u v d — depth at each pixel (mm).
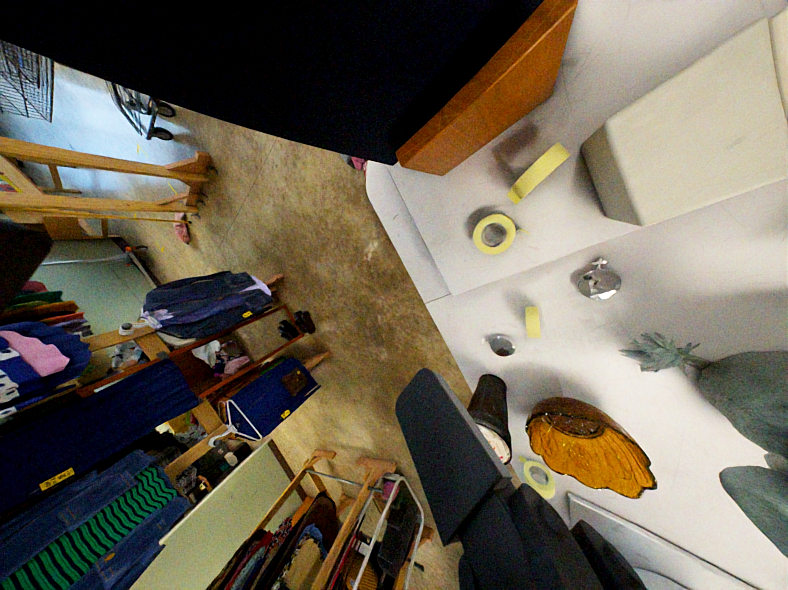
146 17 110
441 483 59
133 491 1357
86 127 2932
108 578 1227
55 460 1334
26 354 1278
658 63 220
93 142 3021
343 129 216
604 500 477
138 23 111
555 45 168
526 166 280
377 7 141
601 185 234
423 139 205
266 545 2383
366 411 2432
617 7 221
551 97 252
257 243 2260
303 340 2538
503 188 299
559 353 408
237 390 2009
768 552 389
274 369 2067
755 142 159
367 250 1605
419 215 369
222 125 1857
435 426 67
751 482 252
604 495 473
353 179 1447
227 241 2527
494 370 487
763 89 154
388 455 2538
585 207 268
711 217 280
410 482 2504
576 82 241
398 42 165
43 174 4296
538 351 425
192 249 3026
